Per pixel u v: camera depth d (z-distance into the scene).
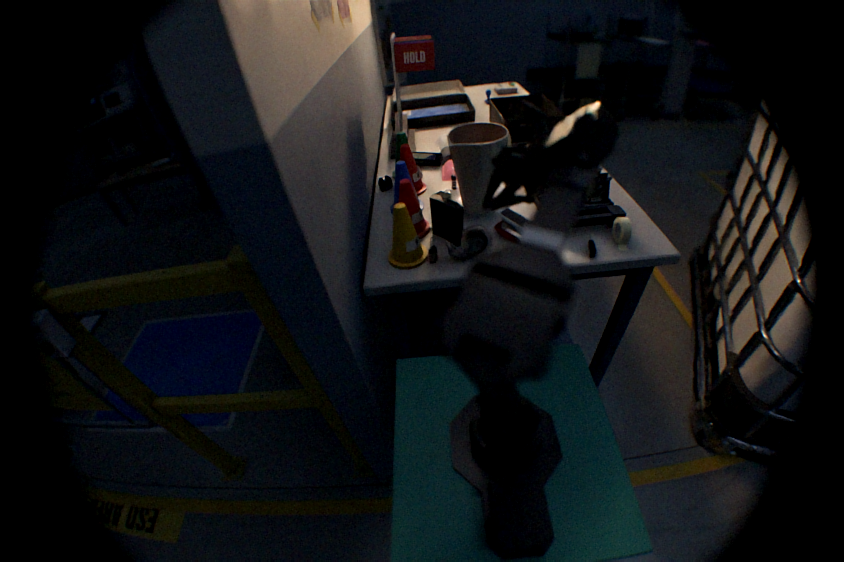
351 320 0.694
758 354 0.941
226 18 0.298
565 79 3.279
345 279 0.680
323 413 0.963
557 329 0.291
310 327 0.622
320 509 1.208
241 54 0.330
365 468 1.279
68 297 0.629
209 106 0.356
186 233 2.775
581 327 1.657
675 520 1.033
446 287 0.742
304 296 0.567
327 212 0.604
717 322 1.332
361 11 1.233
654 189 2.464
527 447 0.560
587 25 3.253
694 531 0.993
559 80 3.442
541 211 0.359
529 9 3.418
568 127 0.375
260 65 0.375
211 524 1.189
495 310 0.304
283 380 1.631
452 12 3.443
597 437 0.634
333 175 0.666
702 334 1.397
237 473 1.323
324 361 0.696
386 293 0.748
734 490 1.050
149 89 0.891
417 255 0.759
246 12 0.339
